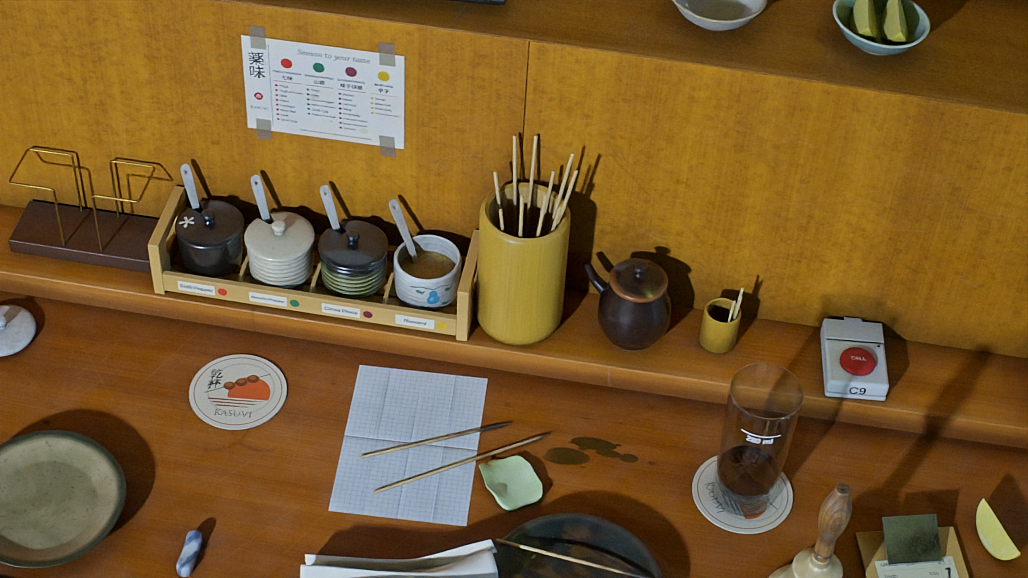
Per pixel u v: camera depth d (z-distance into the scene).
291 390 1.575
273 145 1.580
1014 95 1.428
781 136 1.473
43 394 1.554
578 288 1.646
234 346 1.611
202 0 1.472
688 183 1.529
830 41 1.468
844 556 1.465
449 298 1.594
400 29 1.460
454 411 1.566
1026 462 1.552
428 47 1.469
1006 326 1.587
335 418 1.553
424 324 1.585
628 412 1.575
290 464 1.511
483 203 1.527
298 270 1.594
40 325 1.618
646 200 1.552
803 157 1.485
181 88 1.548
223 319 1.622
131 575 1.413
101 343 1.605
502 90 1.489
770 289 1.605
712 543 1.470
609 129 1.500
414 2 1.478
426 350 1.604
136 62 1.535
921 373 1.590
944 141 1.445
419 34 1.460
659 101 1.468
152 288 1.623
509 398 1.581
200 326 1.628
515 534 1.442
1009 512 1.507
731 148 1.492
